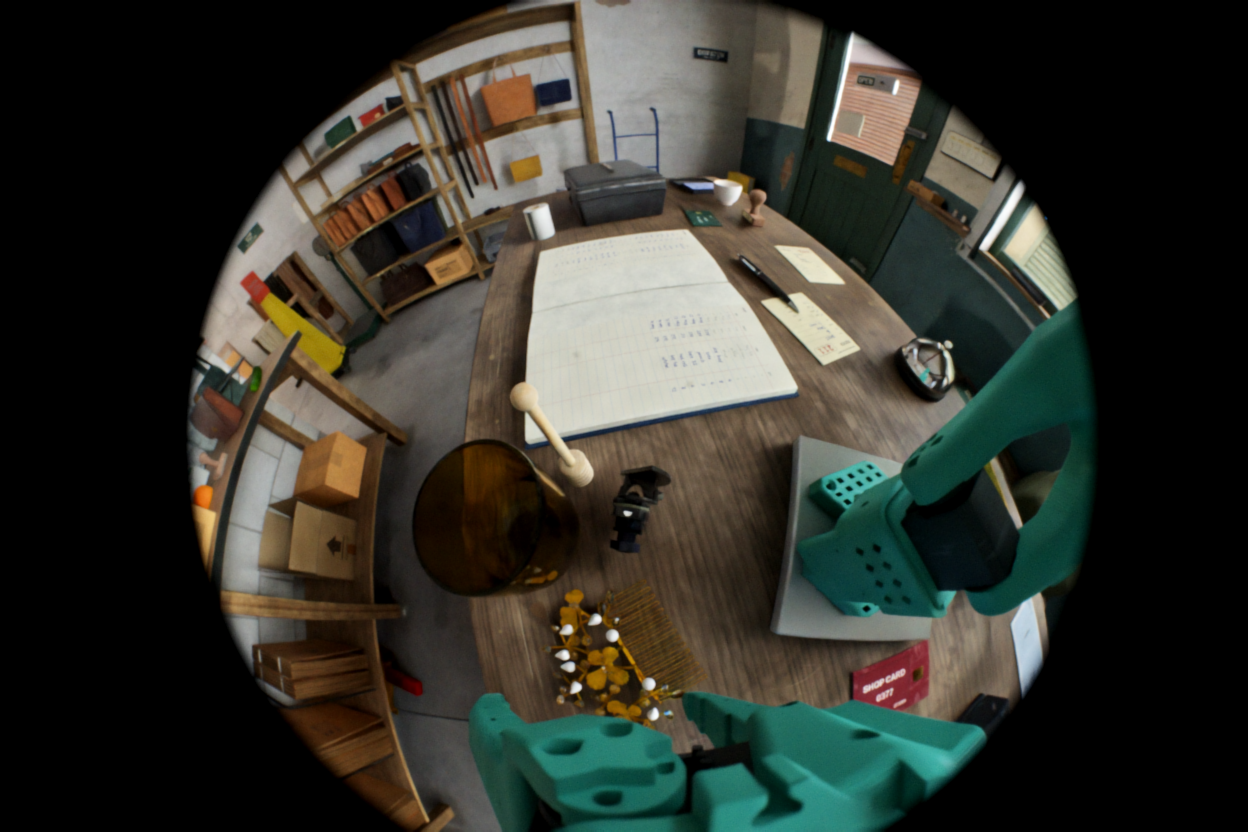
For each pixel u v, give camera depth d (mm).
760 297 298
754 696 130
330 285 1554
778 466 203
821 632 134
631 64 959
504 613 161
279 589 580
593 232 402
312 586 745
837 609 139
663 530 186
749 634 151
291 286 1170
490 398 245
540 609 163
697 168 1881
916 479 59
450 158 1248
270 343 1228
